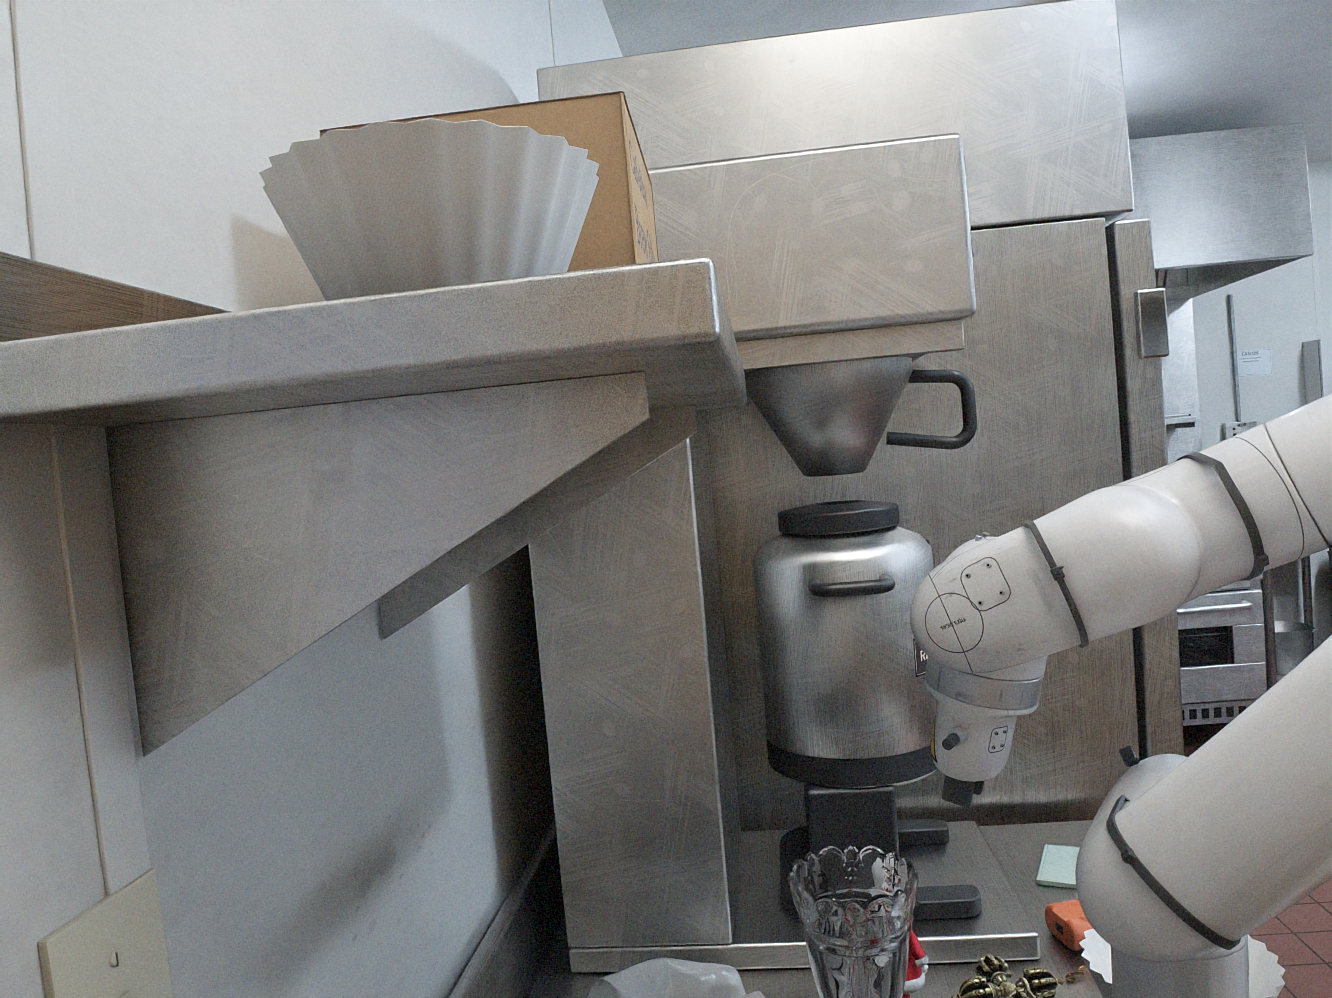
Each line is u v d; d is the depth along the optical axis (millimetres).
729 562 1246
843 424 933
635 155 582
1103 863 470
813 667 923
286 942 538
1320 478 469
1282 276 4277
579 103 529
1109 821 475
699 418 1030
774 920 935
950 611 549
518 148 364
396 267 368
